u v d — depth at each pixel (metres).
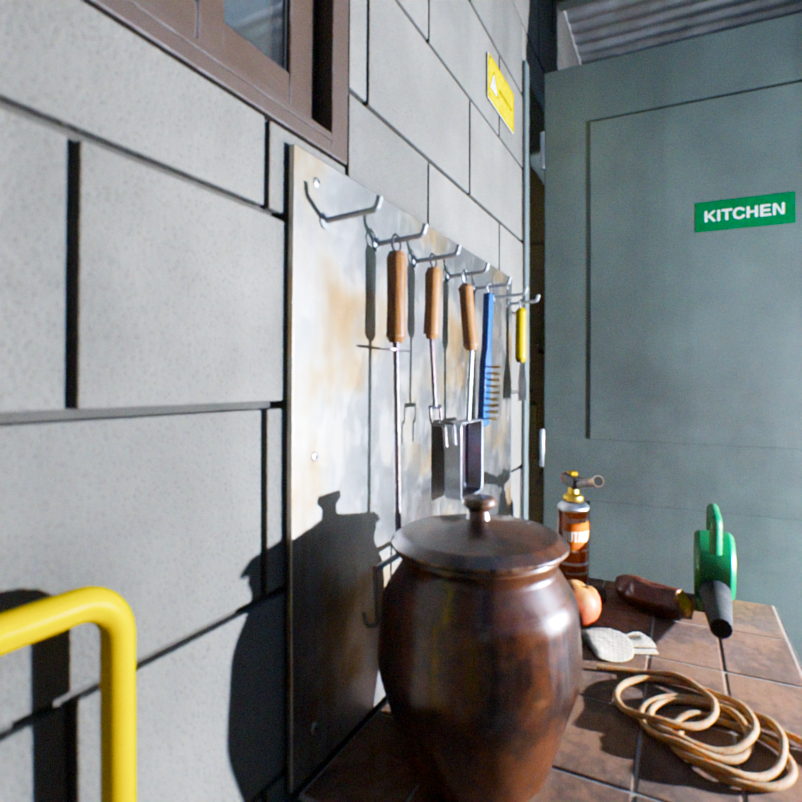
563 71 1.431
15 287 0.345
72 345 0.383
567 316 1.426
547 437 1.448
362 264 0.704
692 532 1.290
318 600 0.620
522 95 1.465
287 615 0.580
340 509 0.661
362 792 0.582
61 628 0.328
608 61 1.380
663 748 0.654
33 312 0.355
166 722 0.447
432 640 0.534
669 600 1.002
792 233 1.202
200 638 0.480
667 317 1.316
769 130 1.222
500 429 1.246
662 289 1.322
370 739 0.670
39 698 0.358
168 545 0.451
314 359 0.613
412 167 0.858
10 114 0.341
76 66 0.378
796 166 1.199
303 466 0.595
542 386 2.752
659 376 1.324
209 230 0.487
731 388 1.255
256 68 0.574
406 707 0.551
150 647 0.435
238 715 0.521
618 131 1.367
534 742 0.532
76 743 0.381
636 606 1.048
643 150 1.341
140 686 0.426
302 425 0.594
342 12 0.676
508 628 0.525
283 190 0.580
